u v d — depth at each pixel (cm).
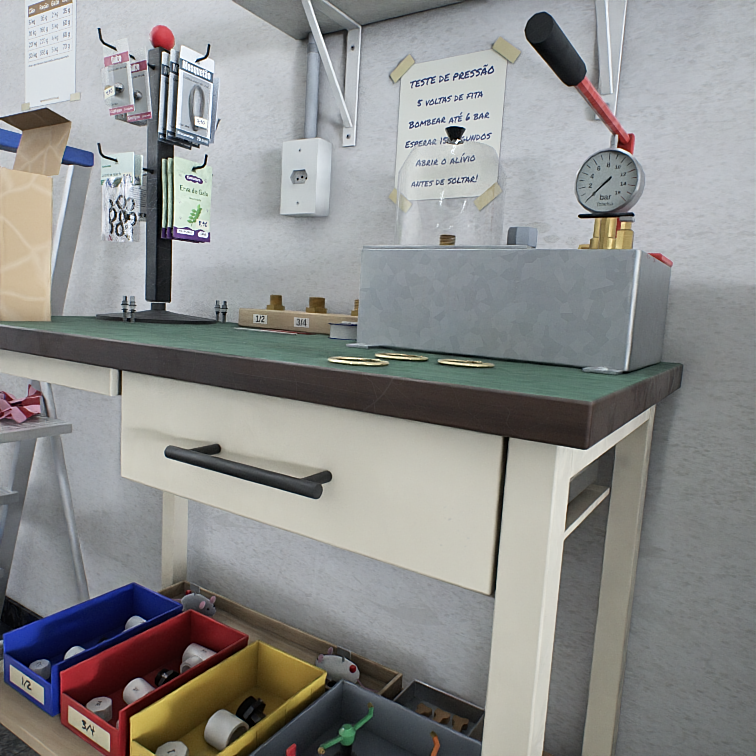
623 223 56.7
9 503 148.2
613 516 73.2
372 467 47.1
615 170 59.6
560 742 86.9
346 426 48.1
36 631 93.6
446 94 89.2
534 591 40.4
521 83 83.2
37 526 159.9
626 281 54.0
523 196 84.2
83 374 66.6
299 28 98.0
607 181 59.9
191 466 58.4
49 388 136.9
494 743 42.8
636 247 76.9
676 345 75.2
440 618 96.1
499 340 60.7
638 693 80.6
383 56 94.4
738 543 73.1
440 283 63.8
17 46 148.9
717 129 71.2
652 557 78.5
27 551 163.6
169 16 119.5
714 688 75.6
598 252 55.1
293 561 112.0
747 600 73.0
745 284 70.8
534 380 44.6
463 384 39.9
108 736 76.4
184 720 80.9
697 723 77.0
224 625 95.7
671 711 78.5
